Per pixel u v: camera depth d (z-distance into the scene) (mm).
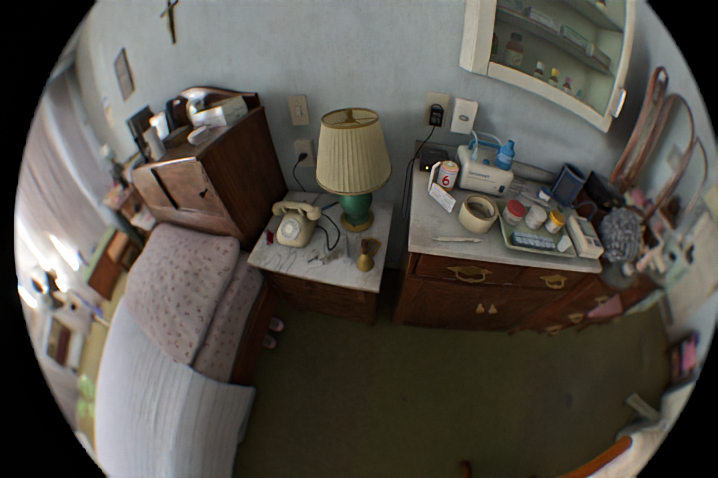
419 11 344
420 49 439
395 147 721
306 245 736
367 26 405
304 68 527
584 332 891
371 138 490
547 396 692
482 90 487
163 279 532
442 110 539
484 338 1022
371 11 365
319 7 358
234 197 609
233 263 685
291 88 587
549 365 823
